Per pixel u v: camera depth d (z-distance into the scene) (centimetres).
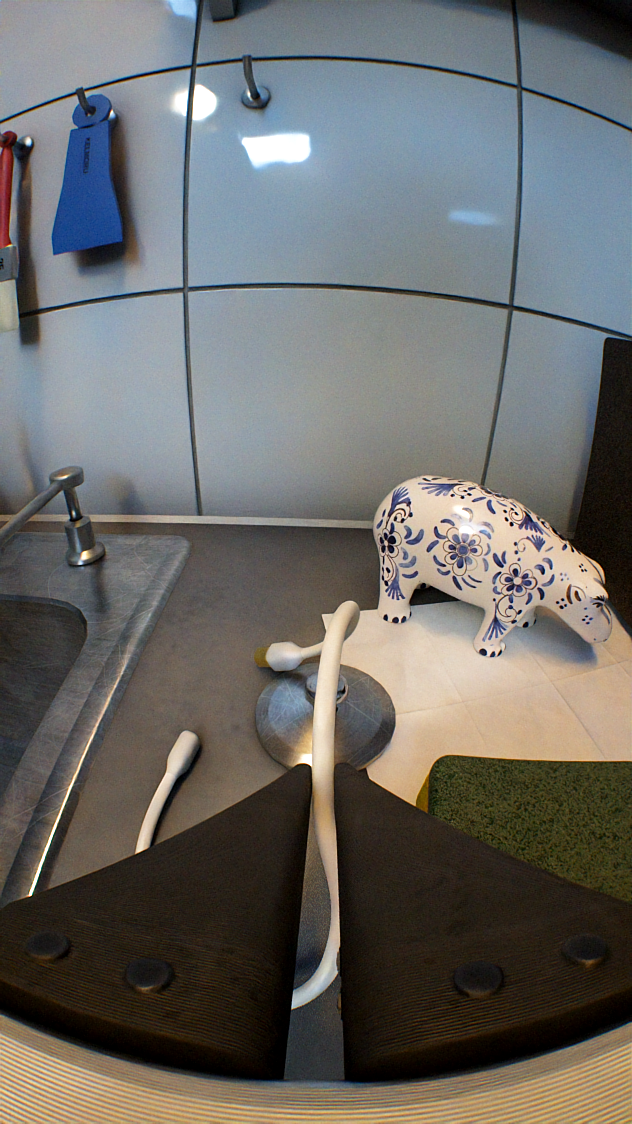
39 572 28.6
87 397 31.0
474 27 13.4
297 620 25.9
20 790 14.0
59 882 11.1
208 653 23.0
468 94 17.6
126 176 21.4
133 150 20.3
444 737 18.4
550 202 21.9
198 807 15.0
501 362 29.3
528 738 18.1
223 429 32.8
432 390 30.8
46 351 28.6
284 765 17.0
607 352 23.2
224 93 18.1
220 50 15.7
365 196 23.1
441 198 22.8
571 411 30.9
